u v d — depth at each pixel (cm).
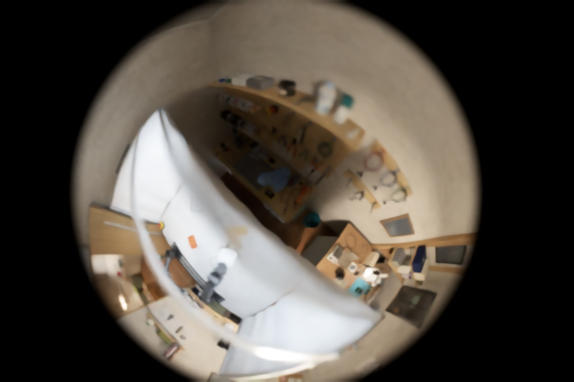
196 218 96.3
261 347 5.7
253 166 129.5
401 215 48.6
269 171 128.1
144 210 64.3
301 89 47.5
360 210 92.1
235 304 73.8
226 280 81.9
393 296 52.2
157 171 66.0
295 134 81.0
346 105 30.1
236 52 30.1
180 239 89.6
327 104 35.4
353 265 100.3
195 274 80.5
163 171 73.2
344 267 100.9
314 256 129.7
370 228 95.1
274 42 18.2
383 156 40.9
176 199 100.4
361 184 69.2
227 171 208.7
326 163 81.7
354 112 38.6
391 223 62.3
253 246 91.8
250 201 195.1
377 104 24.4
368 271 94.3
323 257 106.0
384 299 68.5
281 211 117.6
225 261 60.1
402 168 34.1
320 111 40.2
